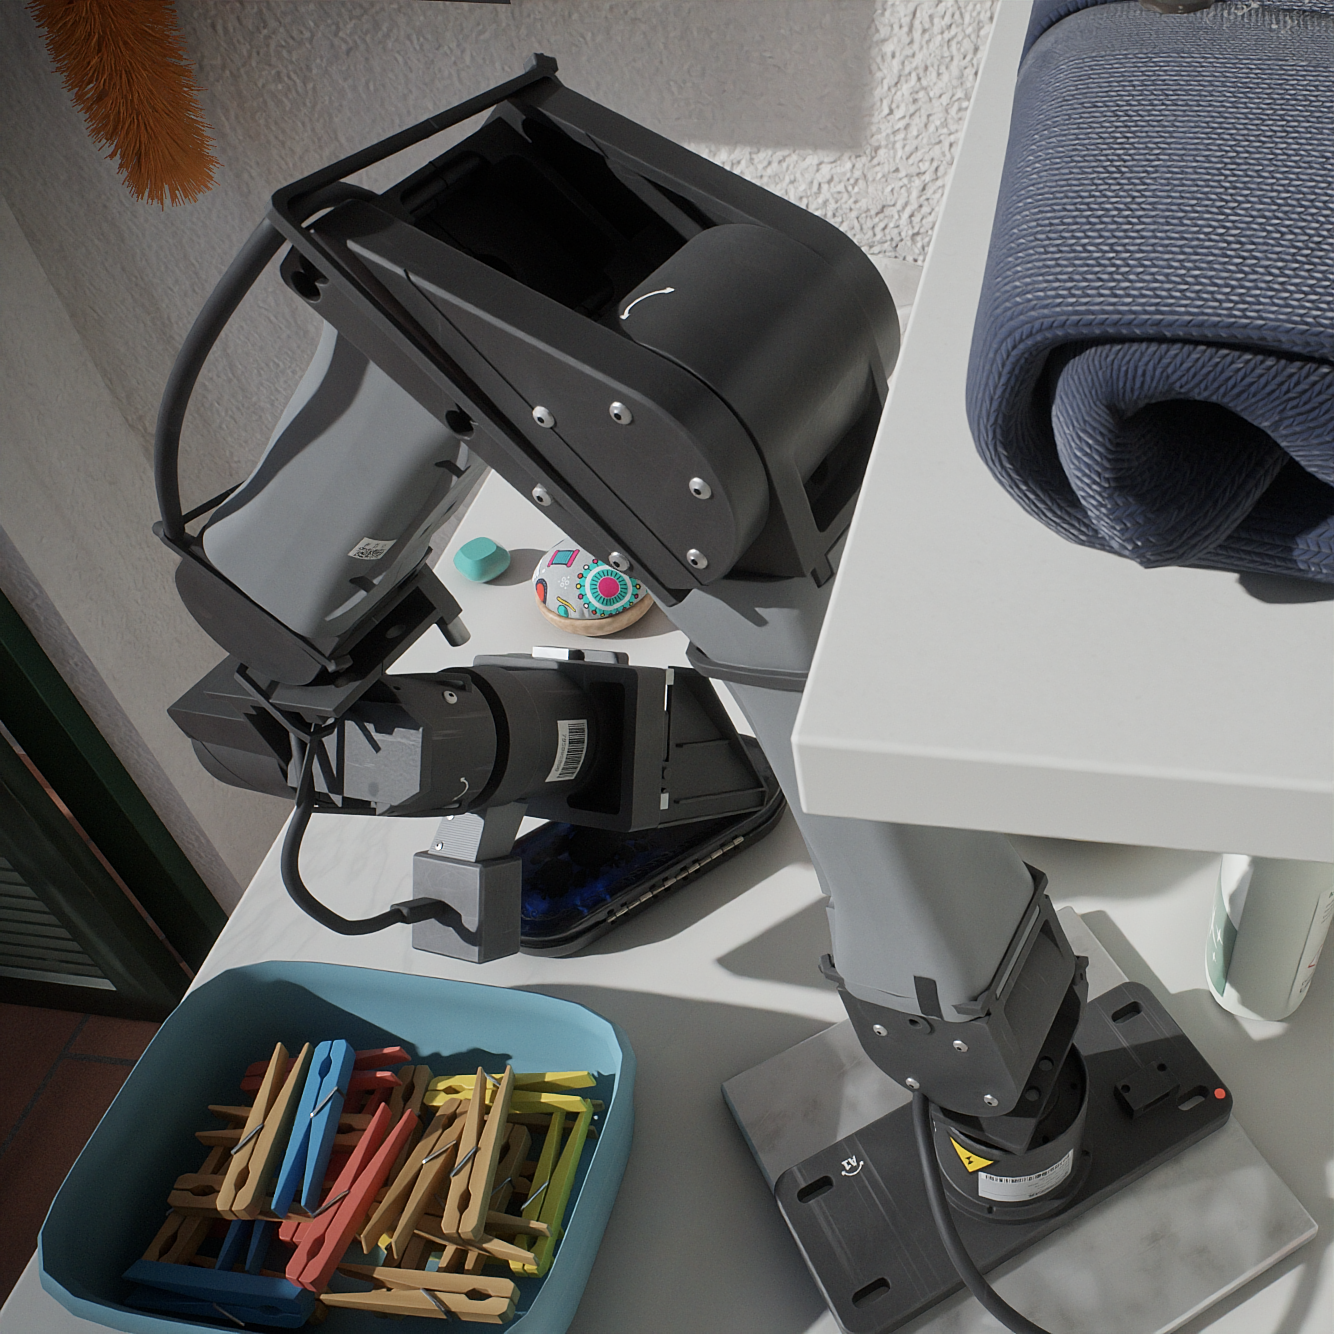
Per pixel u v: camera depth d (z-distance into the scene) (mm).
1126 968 669
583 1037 602
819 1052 626
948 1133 538
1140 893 699
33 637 1240
